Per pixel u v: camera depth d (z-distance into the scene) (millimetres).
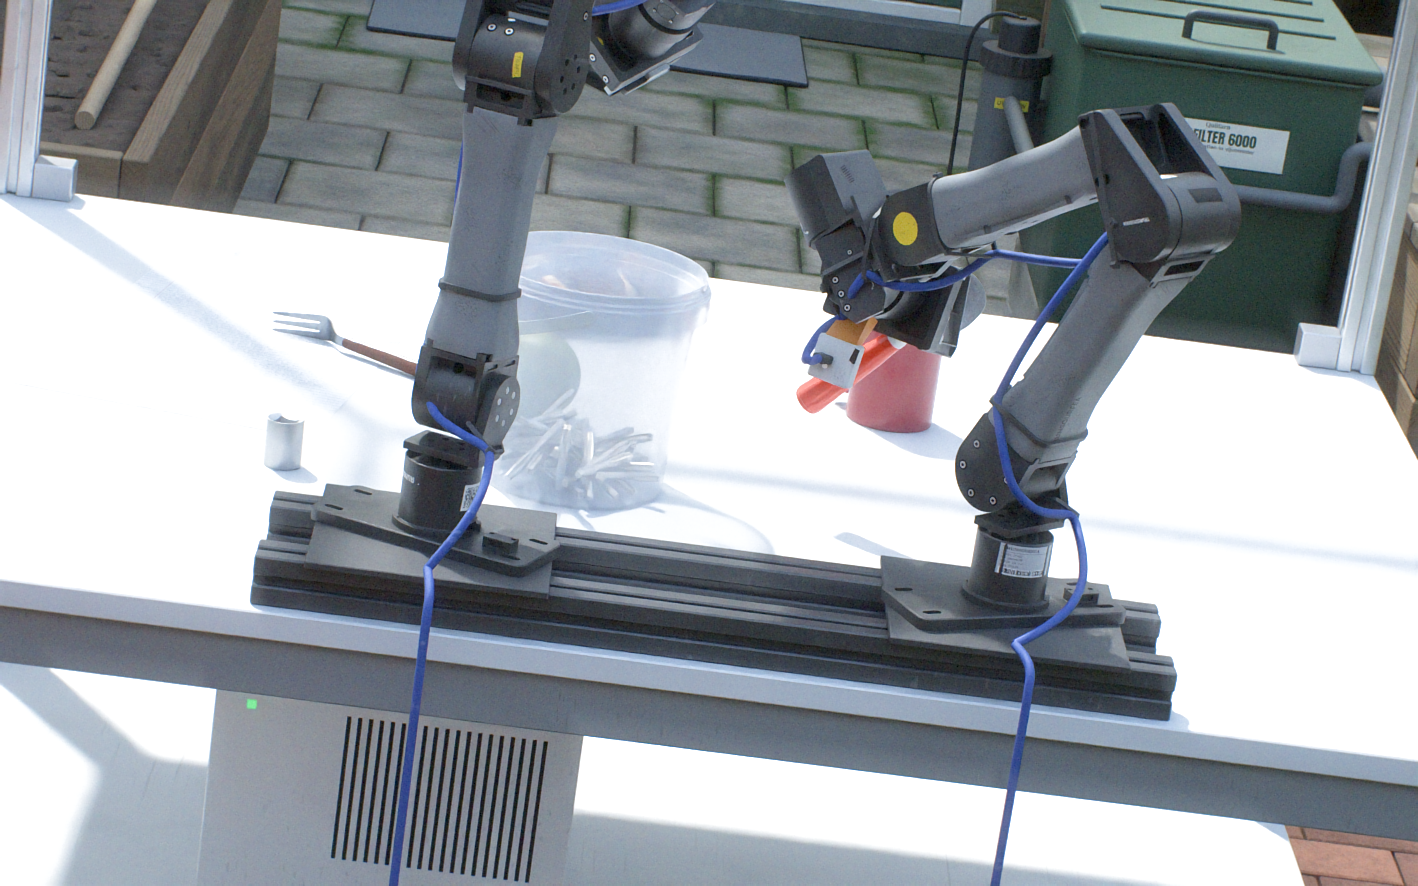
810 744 3192
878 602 3284
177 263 3995
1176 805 3210
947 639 3162
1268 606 3482
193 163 6027
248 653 3166
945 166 7883
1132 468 3797
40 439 3452
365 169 7262
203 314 3849
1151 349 4188
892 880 4041
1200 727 3189
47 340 3710
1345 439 3980
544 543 3216
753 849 4066
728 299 4146
